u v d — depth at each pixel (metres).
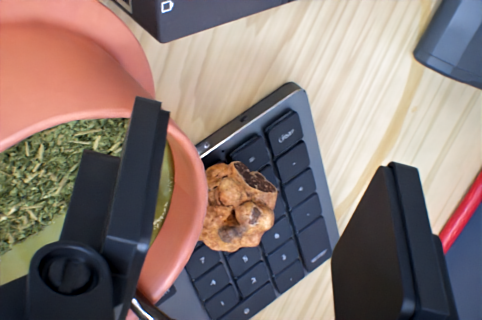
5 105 0.175
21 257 0.207
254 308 0.416
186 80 0.319
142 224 0.131
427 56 0.378
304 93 0.351
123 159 0.139
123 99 0.187
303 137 0.367
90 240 0.134
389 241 0.149
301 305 0.467
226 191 0.318
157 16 0.247
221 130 0.342
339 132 0.396
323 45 0.355
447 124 0.450
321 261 0.428
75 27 0.215
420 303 0.134
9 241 0.200
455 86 0.434
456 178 0.490
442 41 0.373
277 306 0.452
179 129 0.197
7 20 0.202
